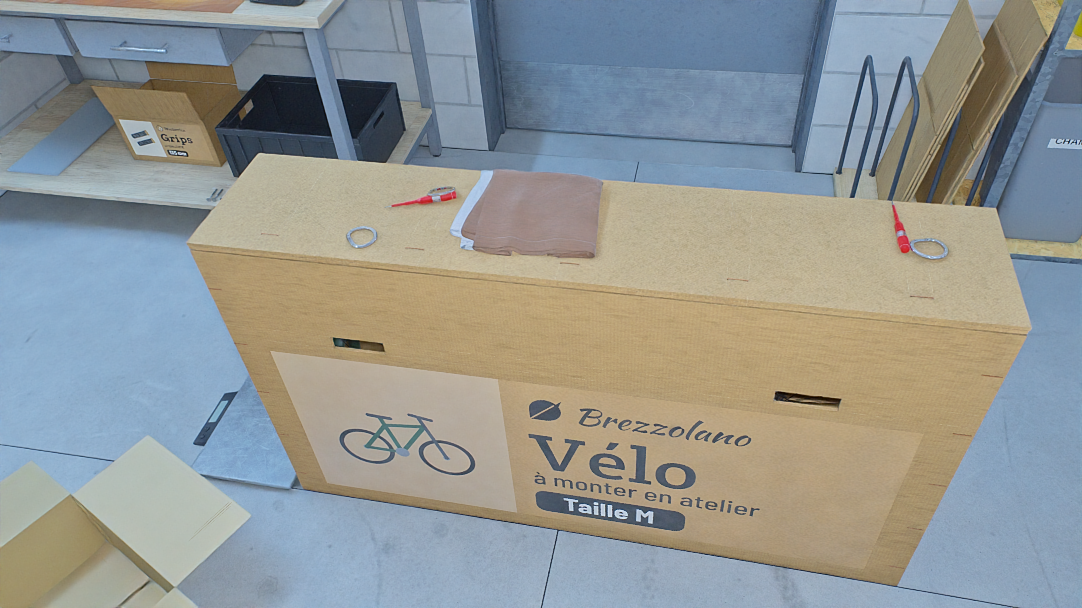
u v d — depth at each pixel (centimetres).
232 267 155.2
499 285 143.4
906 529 168.2
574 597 185.9
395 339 160.2
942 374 136.0
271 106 293.3
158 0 219.0
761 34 281.5
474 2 278.6
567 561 192.3
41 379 245.2
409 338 159.0
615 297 139.4
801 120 296.8
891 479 157.9
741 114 303.9
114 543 198.7
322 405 181.9
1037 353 230.1
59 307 268.1
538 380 159.7
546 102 317.8
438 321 153.6
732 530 182.3
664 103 307.3
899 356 135.2
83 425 231.4
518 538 197.4
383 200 159.2
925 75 258.4
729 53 288.5
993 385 135.4
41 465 222.2
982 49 218.3
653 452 168.2
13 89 317.1
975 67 223.6
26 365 249.8
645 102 308.7
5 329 262.0
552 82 311.1
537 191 154.3
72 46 236.2
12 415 235.7
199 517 182.2
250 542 201.1
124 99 268.5
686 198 154.0
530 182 155.8
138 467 193.0
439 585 189.9
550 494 188.0
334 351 167.1
